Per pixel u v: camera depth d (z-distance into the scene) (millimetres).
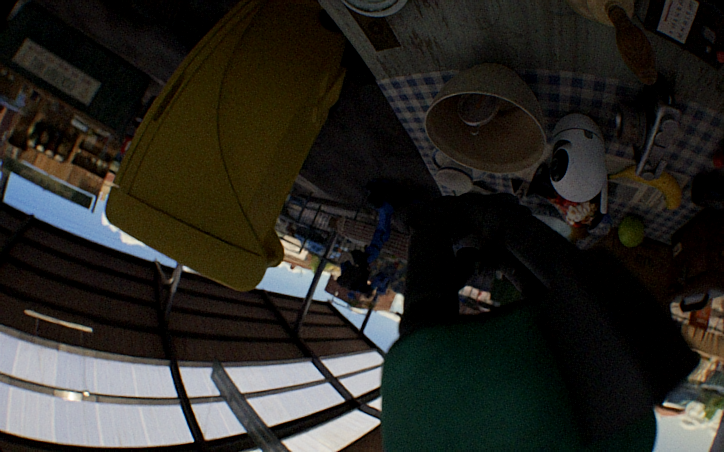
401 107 419
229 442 3252
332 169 3195
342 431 5161
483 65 242
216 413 3772
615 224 386
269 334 8229
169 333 4556
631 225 308
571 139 222
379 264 3895
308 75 761
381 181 2811
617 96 161
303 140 1232
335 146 2447
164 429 2541
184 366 4289
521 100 190
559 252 69
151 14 820
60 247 3314
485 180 543
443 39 238
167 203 618
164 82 1913
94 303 3412
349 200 4519
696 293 150
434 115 303
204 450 2550
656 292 289
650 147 135
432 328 51
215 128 661
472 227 108
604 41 116
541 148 237
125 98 1626
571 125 225
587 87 184
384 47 288
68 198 2136
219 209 668
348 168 2940
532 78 227
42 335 1561
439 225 99
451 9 188
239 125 699
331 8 237
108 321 3373
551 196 355
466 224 107
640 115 135
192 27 1019
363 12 216
